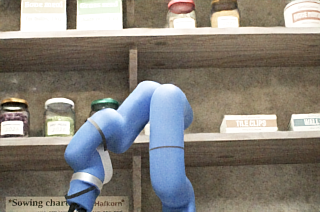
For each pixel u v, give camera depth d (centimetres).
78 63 243.7
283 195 238.0
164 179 179.5
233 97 248.8
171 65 248.1
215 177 239.1
